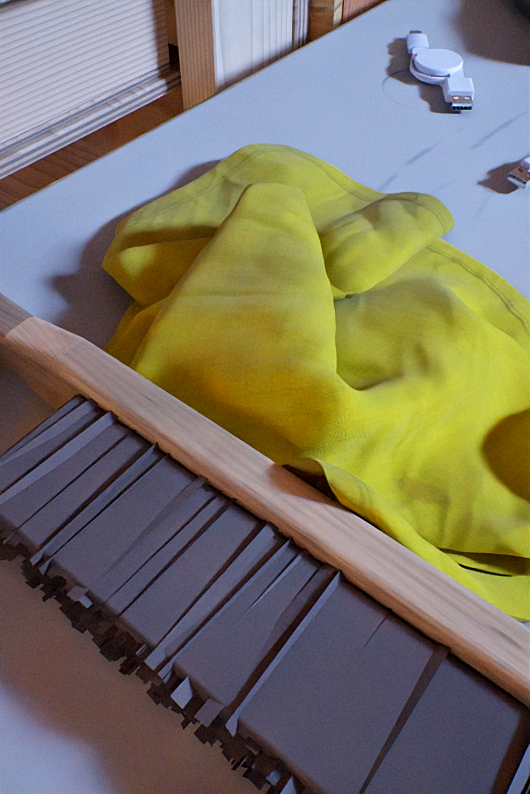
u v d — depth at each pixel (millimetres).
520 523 251
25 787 218
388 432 260
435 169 431
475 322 304
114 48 548
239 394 267
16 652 244
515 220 399
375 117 469
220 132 457
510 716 197
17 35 486
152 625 216
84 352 275
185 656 210
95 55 538
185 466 250
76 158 922
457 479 270
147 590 223
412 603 212
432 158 439
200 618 217
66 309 352
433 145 448
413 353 290
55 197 411
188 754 223
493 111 474
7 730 228
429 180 424
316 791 189
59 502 243
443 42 538
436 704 200
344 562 221
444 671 205
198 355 283
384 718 198
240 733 205
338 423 253
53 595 254
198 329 289
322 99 484
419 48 513
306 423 256
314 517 229
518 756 191
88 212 402
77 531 236
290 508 231
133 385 264
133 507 240
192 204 390
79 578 226
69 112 545
